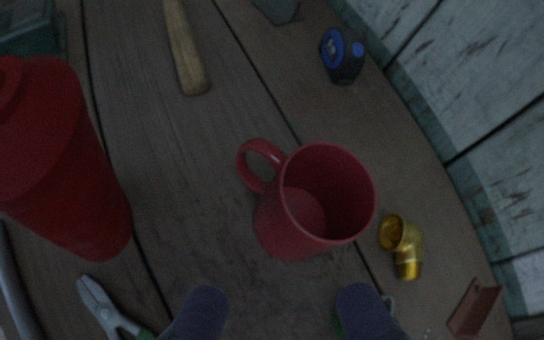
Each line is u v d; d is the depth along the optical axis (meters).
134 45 0.347
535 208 0.304
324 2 0.492
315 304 0.294
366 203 0.253
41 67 0.099
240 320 0.269
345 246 0.327
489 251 0.394
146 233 0.274
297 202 0.325
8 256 0.198
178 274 0.269
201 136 0.327
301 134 0.365
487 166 0.362
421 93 0.424
